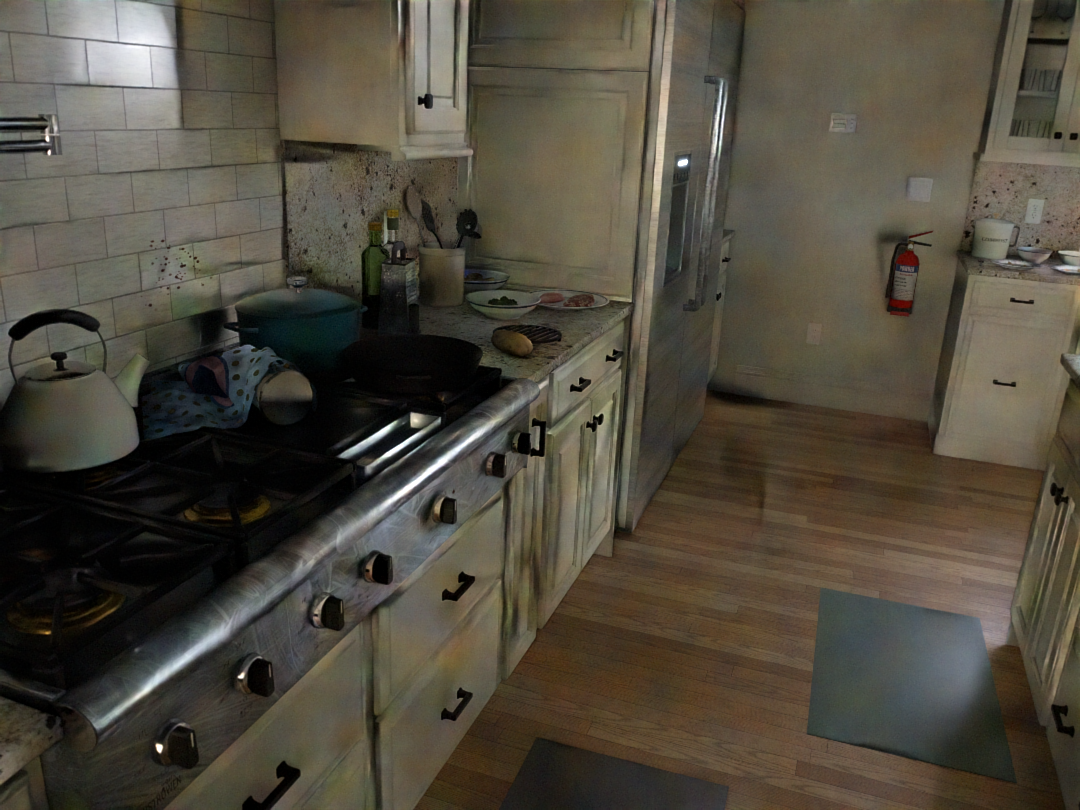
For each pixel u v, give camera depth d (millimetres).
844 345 4779
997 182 4288
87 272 1576
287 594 1114
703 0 2899
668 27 2579
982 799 2067
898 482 3905
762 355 4947
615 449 2952
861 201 4544
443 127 2074
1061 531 2217
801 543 3299
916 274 4448
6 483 1261
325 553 1186
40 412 1276
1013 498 3790
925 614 2836
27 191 1436
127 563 1067
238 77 1869
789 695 2419
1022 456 4132
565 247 2859
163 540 1217
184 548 1095
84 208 1548
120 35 1563
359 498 1312
